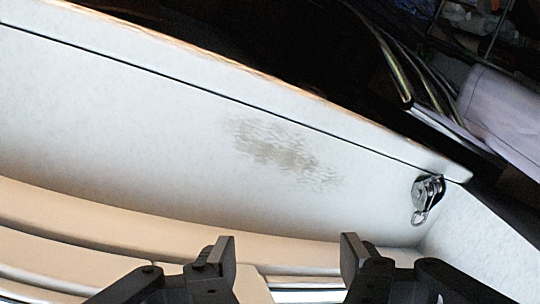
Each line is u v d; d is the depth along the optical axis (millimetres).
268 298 332
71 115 285
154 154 339
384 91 1189
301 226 470
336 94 777
